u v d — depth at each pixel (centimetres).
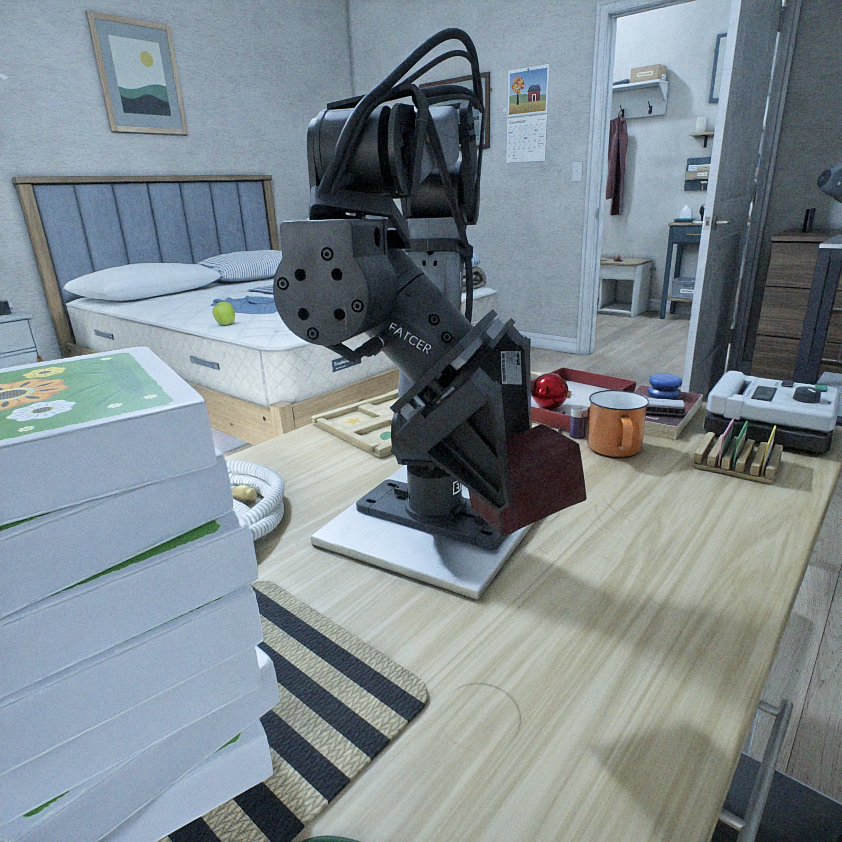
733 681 46.3
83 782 31.5
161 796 35.3
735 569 59.6
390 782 39.5
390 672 48.0
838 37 273.3
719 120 237.6
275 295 34.1
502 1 369.8
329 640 51.8
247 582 34.6
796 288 272.5
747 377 95.5
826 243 210.0
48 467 27.3
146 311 286.4
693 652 49.3
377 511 69.3
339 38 448.3
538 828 36.3
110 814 32.5
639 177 508.8
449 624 53.7
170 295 333.0
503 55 380.0
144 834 35.4
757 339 289.4
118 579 29.4
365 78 457.3
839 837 83.8
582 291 392.1
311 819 37.2
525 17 363.6
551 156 379.5
